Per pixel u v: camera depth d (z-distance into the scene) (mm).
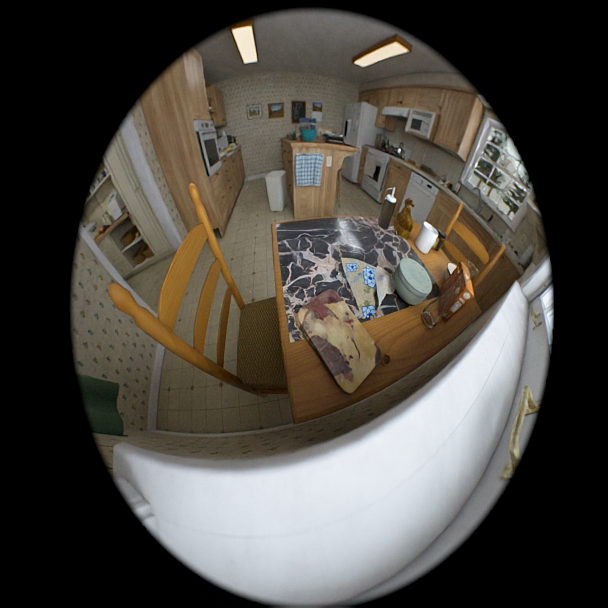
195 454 223
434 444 68
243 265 1476
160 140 596
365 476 64
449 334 323
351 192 2765
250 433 691
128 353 530
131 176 606
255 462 72
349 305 357
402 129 1717
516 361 87
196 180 1108
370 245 491
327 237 496
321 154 1338
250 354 574
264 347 594
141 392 577
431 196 1368
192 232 287
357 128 2162
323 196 1794
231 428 752
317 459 71
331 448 77
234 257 1545
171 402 744
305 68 1381
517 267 487
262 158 2922
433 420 77
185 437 525
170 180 939
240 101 1717
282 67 1292
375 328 329
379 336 319
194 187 264
